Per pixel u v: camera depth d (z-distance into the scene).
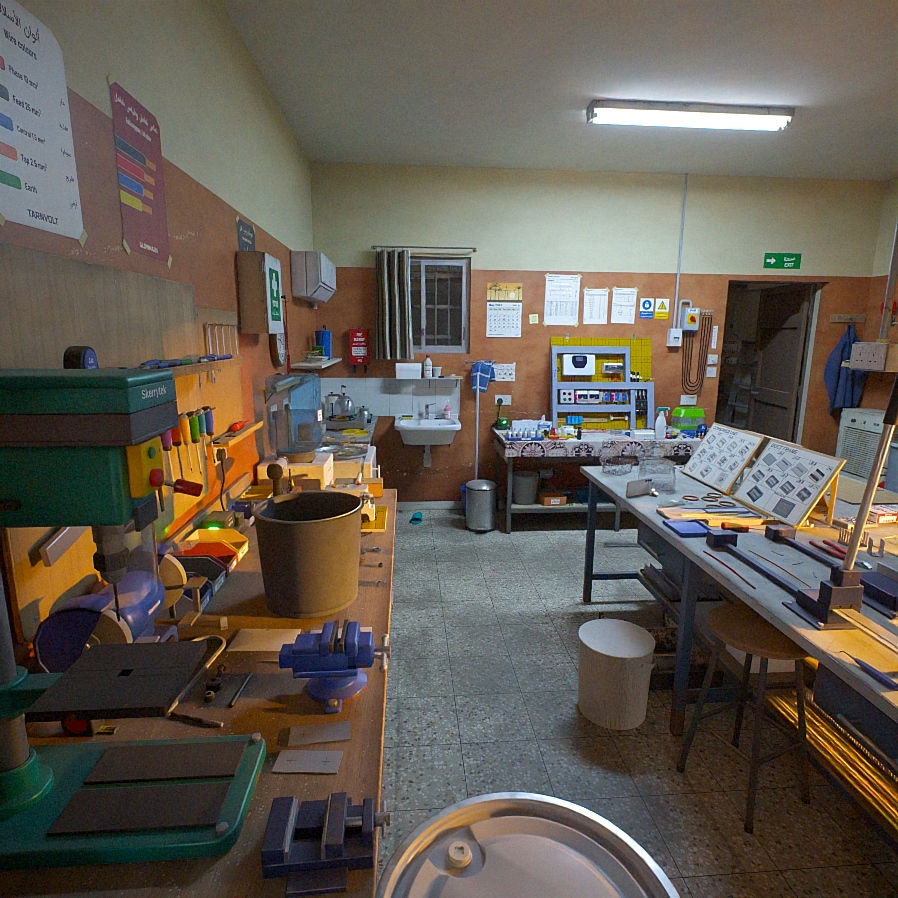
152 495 0.831
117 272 1.416
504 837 0.947
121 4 1.506
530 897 0.841
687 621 2.161
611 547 4.263
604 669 2.252
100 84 1.399
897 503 2.595
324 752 0.995
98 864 0.786
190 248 1.979
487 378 4.869
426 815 1.877
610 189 4.723
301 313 4.083
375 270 4.738
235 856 0.799
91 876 0.768
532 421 4.893
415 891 0.849
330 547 1.439
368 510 2.182
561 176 4.671
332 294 4.423
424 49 2.708
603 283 4.870
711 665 1.963
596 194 4.721
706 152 4.187
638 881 0.884
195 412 1.822
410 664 2.732
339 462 3.205
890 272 1.978
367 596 1.592
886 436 1.410
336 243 4.629
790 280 4.999
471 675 2.648
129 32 1.549
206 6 2.157
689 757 2.146
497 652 2.842
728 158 4.323
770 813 1.897
